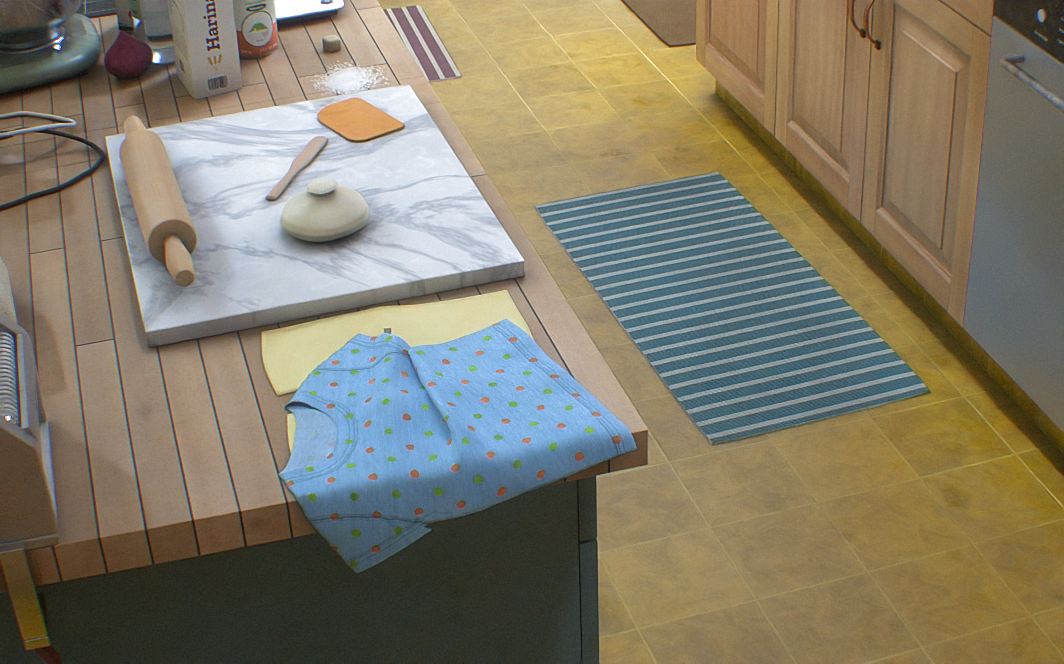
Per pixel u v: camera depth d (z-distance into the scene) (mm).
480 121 4258
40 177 2021
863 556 2758
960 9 2942
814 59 3604
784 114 3820
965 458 2980
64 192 1983
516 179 3973
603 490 2937
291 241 1814
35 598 1408
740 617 2640
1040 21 2669
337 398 1582
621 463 1543
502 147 4124
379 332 1685
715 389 3186
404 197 1895
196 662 1625
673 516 2868
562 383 1594
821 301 3451
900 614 2629
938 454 2994
